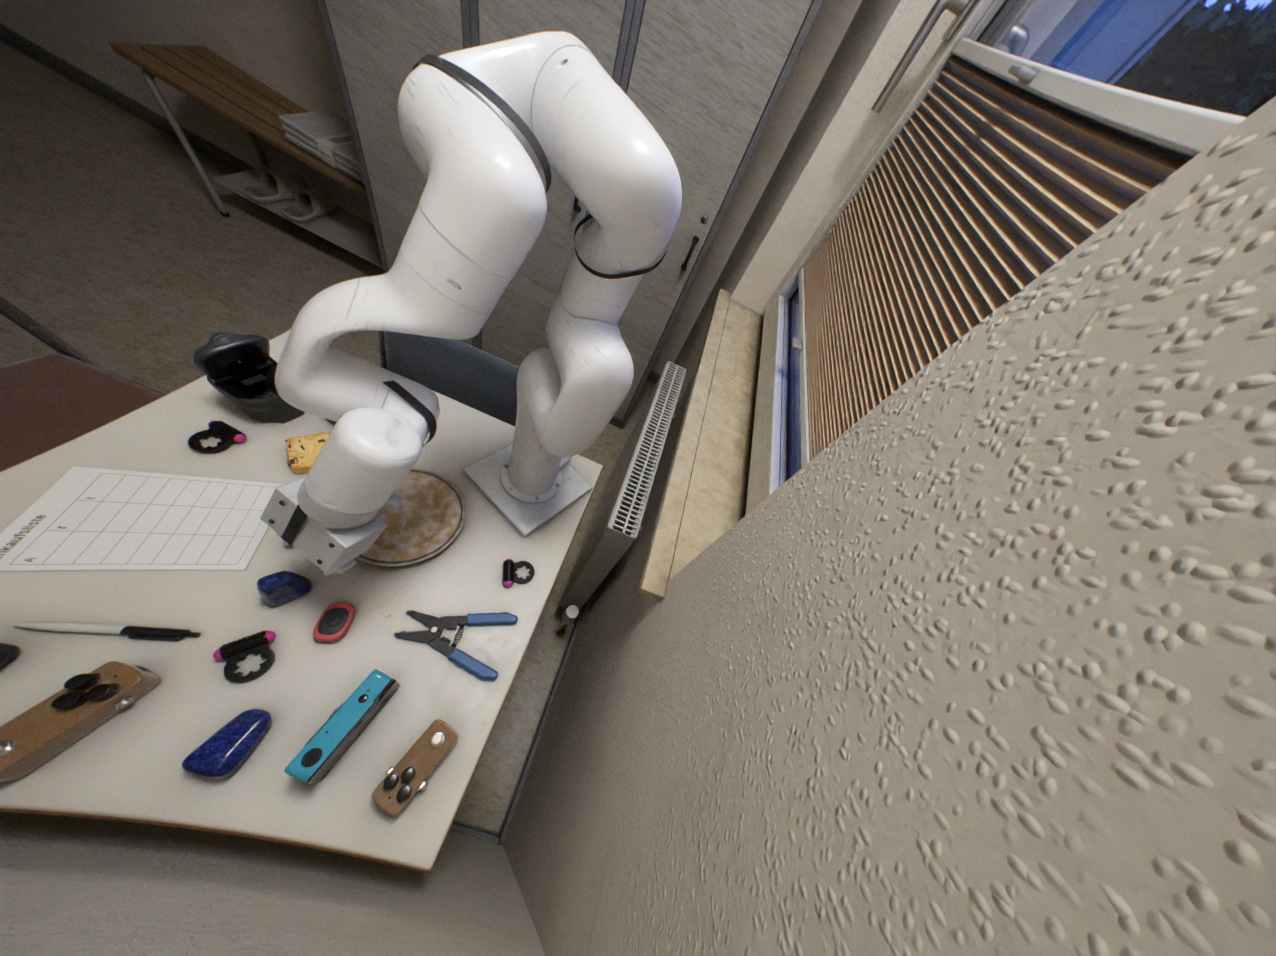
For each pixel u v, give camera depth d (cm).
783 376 84.4
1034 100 49.2
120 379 92.8
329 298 35.7
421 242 33.2
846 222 87.7
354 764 51.8
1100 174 36.3
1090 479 16.1
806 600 28.1
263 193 183.7
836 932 18.3
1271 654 11.6
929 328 45.5
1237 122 28.9
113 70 192.6
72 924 35.3
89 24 183.5
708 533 68.6
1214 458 13.8
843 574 25.8
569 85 34.1
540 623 138.5
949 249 50.3
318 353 37.0
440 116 30.9
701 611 44.3
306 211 187.3
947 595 19.0
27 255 151.1
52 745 45.3
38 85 192.4
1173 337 16.1
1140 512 14.6
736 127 108.3
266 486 65.3
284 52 167.8
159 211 178.7
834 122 90.5
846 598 24.7
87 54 191.5
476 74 33.8
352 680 55.9
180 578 56.3
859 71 85.6
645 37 101.5
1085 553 15.3
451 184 30.8
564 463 83.3
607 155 32.9
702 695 36.5
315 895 46.3
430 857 49.9
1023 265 39.0
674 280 140.6
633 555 96.4
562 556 76.0
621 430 204.0
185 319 156.1
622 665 65.5
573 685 100.3
